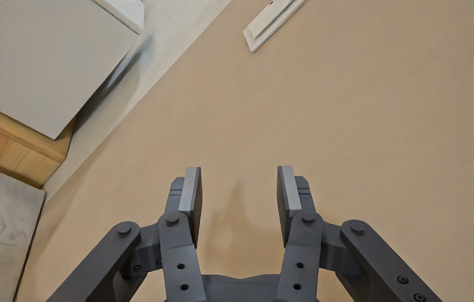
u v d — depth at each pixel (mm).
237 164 434
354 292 151
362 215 286
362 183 300
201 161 495
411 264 243
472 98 268
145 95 791
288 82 441
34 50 858
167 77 748
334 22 434
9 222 841
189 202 171
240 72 538
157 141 629
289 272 128
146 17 1148
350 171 314
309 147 363
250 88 496
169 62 786
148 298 431
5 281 754
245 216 380
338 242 153
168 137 606
